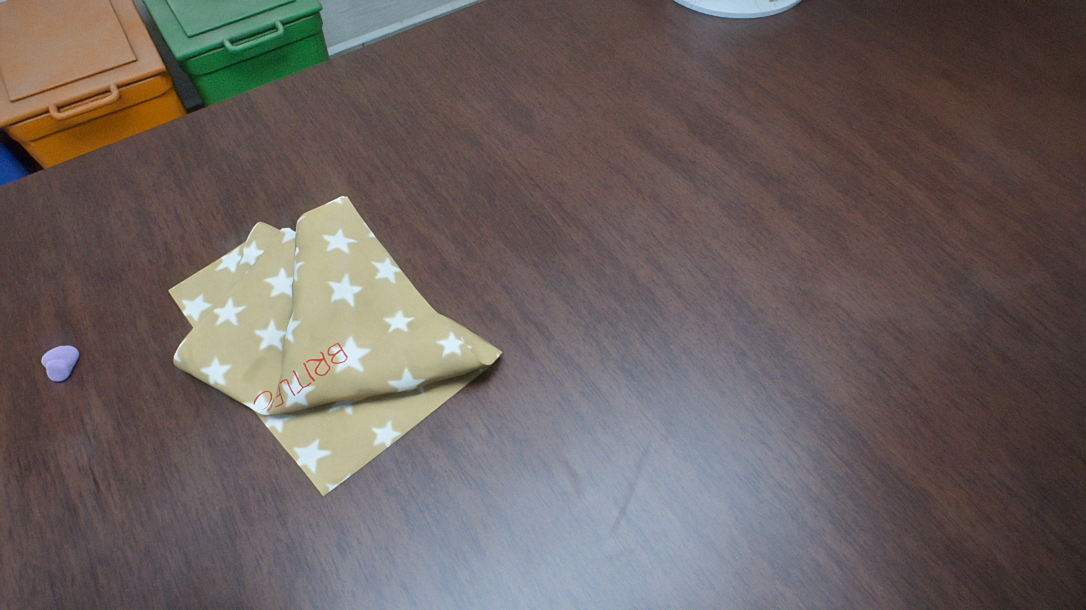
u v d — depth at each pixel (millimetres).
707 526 370
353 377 390
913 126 544
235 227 488
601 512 374
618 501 378
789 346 432
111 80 1059
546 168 520
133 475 387
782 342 434
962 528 369
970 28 615
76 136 1090
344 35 1699
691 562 360
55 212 497
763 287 458
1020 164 521
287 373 388
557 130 543
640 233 484
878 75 579
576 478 385
